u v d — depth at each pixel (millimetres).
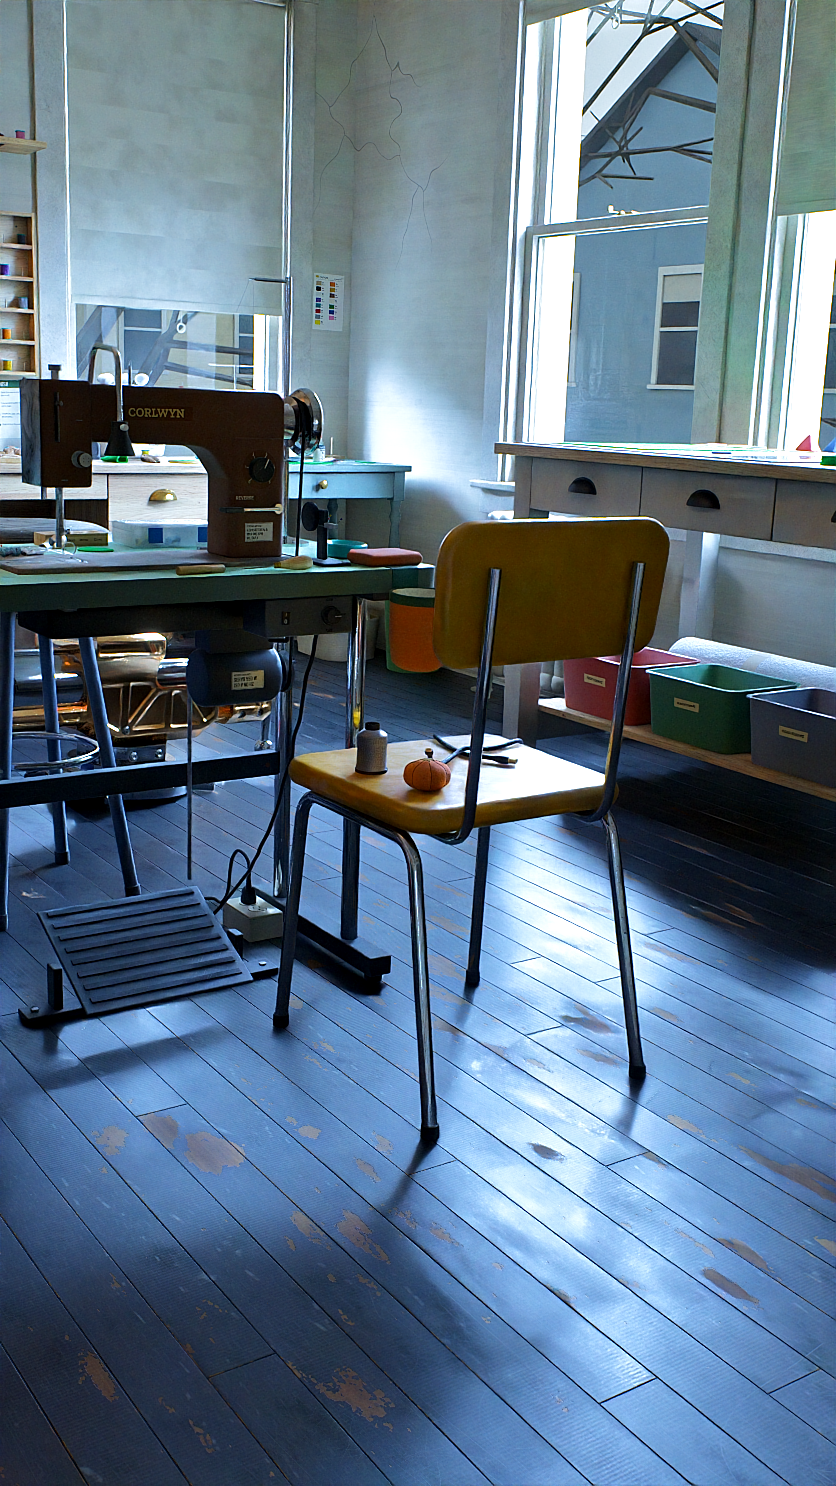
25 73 5139
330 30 5728
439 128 5409
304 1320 1672
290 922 2380
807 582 4185
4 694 2782
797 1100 2246
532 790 2172
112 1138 2059
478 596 1959
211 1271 1758
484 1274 1772
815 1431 1521
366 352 5964
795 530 3168
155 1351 1609
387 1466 1450
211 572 2264
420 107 5494
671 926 2972
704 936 2922
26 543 2699
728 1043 2437
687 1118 2176
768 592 4310
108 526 5019
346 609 2390
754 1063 2366
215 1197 1919
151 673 3700
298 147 5738
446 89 5351
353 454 6123
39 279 5297
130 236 5463
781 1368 1619
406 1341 1642
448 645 1957
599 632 2098
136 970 2483
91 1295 1704
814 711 3591
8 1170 1966
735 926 2983
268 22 5588
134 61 5340
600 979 2685
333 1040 2394
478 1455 1469
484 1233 1859
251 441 2378
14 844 3341
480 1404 1544
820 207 4009
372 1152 2047
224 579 2247
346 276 5990
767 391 4267
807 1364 1627
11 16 5075
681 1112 2194
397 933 2878
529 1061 2344
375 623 5767
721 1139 2118
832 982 2711
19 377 5349
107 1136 2064
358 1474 1438
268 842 3423
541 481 3862
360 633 2566
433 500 5677
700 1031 2479
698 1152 2079
